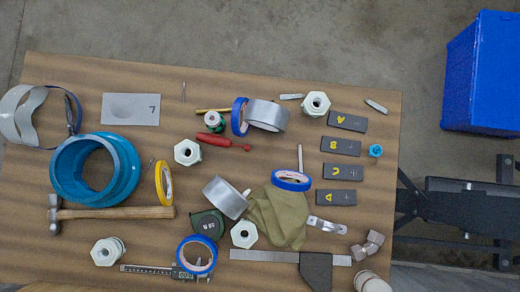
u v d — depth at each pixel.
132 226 0.812
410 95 1.773
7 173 0.825
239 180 0.826
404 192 1.349
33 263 0.802
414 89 1.777
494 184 1.401
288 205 0.801
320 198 0.816
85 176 0.825
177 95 0.848
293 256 0.804
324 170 0.823
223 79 0.854
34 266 0.801
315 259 0.786
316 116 0.826
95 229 0.811
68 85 0.850
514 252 1.686
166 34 1.804
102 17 1.813
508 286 1.401
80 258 0.803
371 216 0.817
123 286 0.797
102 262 0.758
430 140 1.747
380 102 0.849
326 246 0.809
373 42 1.804
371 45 1.803
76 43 1.796
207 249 0.807
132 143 0.834
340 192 0.818
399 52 1.799
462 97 1.569
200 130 0.839
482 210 0.883
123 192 0.775
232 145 0.835
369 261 0.806
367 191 0.824
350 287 0.799
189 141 0.793
